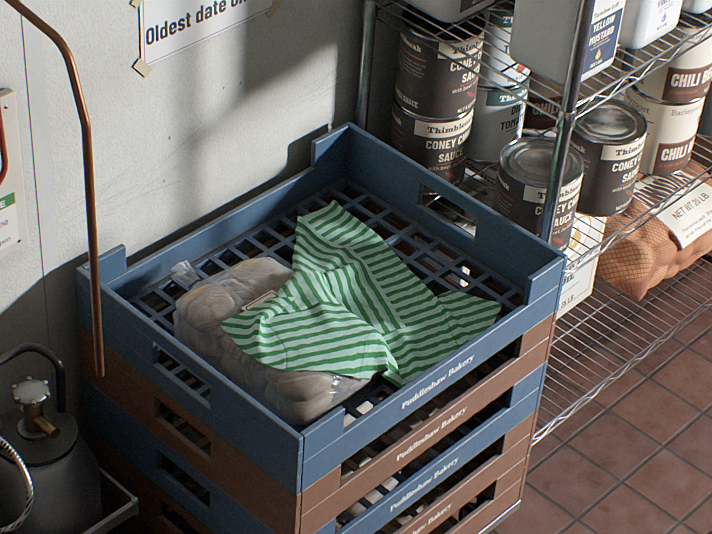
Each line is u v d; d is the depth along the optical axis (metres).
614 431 3.569
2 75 2.396
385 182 3.059
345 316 2.678
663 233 3.655
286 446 2.459
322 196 3.091
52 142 2.548
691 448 3.545
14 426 2.652
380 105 3.185
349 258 2.927
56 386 2.661
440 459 2.843
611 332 3.821
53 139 2.546
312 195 3.082
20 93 2.442
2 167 2.419
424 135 3.071
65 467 2.646
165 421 2.729
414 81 3.010
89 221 2.028
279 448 2.476
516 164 2.965
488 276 2.933
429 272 2.930
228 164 2.916
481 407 2.856
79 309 2.748
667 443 3.552
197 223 2.936
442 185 2.944
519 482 3.168
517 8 2.745
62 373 2.637
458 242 2.985
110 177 2.693
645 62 2.841
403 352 2.758
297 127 3.016
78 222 2.691
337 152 3.077
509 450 3.051
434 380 2.663
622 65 3.540
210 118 2.811
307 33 2.893
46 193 2.595
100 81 2.559
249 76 2.832
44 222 2.626
